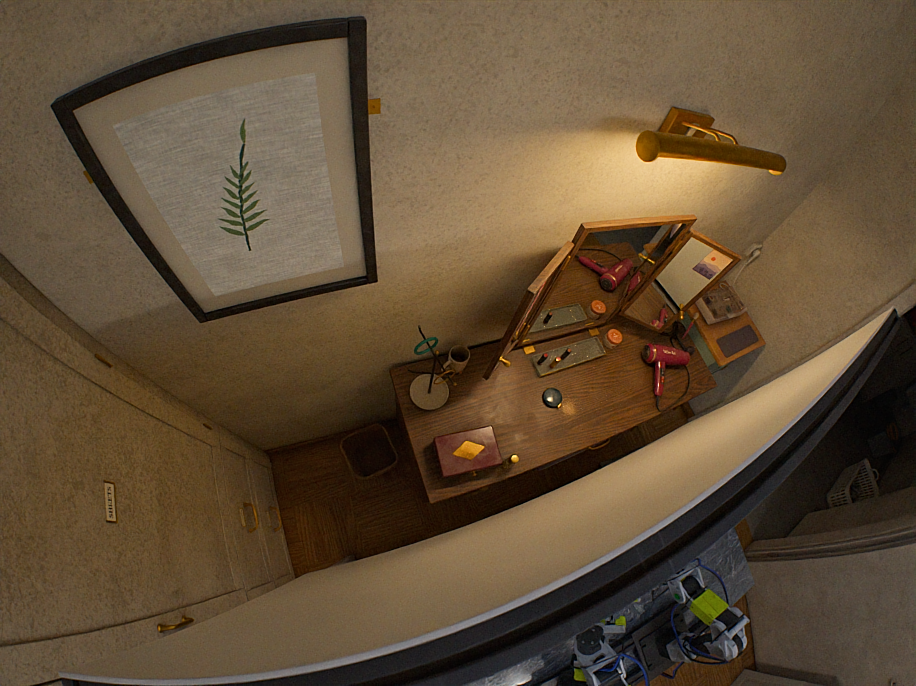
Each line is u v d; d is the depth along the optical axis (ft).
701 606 2.134
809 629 3.312
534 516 2.049
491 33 1.264
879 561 2.463
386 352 3.706
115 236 1.434
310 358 3.300
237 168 1.418
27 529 0.889
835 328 3.534
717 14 1.230
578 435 3.826
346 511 5.328
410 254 2.487
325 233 1.988
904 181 2.027
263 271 2.064
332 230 1.987
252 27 0.948
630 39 1.381
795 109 1.977
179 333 2.304
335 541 5.077
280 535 4.604
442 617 0.703
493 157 1.934
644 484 1.433
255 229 1.768
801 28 1.234
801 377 1.797
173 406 2.938
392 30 1.151
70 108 0.776
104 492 1.589
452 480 3.461
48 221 1.135
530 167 2.080
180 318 2.178
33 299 1.336
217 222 1.626
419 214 2.173
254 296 2.228
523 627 0.667
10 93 0.576
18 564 0.743
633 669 2.652
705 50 1.462
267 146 1.387
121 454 1.887
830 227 3.288
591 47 1.406
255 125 1.277
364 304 2.836
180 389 2.960
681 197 2.807
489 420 3.804
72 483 1.333
